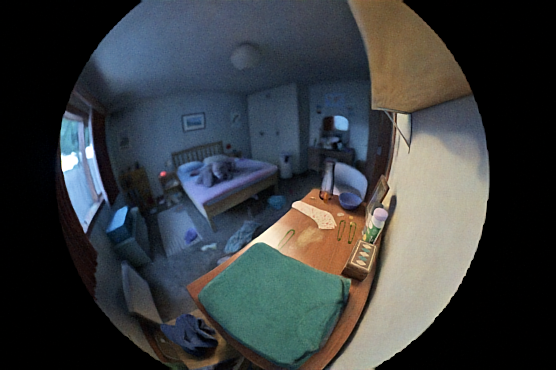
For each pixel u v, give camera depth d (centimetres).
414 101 14.3
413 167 25.9
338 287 22.6
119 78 53.1
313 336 12.3
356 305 18.5
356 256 29.3
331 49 112.1
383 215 30.1
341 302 18.8
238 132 388.3
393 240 28.0
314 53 131.8
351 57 119.8
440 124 9.2
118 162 148.4
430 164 14.9
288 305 20.9
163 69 103.9
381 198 40.8
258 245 37.9
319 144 336.8
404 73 7.1
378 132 122.0
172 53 79.1
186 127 264.9
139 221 123.1
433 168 13.4
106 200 74.8
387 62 7.0
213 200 157.5
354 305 18.8
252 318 17.8
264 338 12.8
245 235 149.0
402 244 20.3
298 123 297.9
